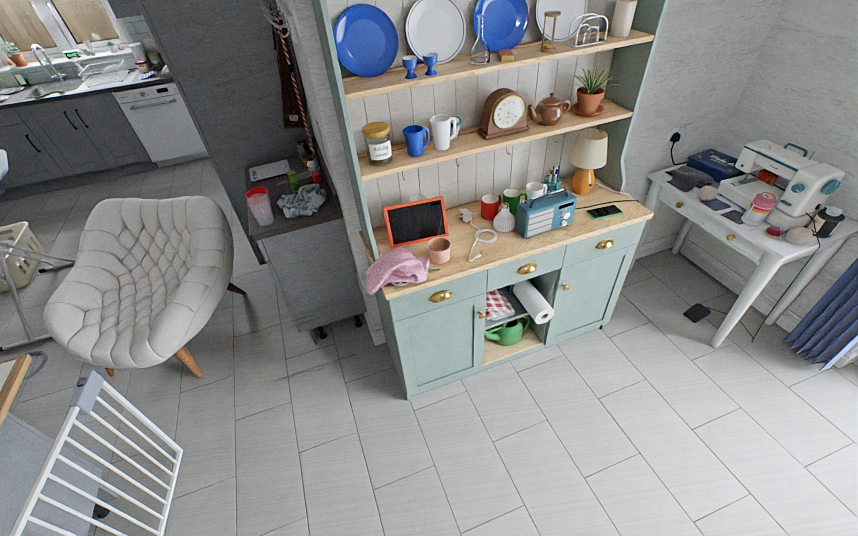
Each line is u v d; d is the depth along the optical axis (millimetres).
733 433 1931
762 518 1674
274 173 2271
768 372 2151
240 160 2378
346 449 2010
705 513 1700
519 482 1839
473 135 1672
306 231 1982
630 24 1522
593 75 1691
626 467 1853
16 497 1419
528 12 1475
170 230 2449
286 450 2027
